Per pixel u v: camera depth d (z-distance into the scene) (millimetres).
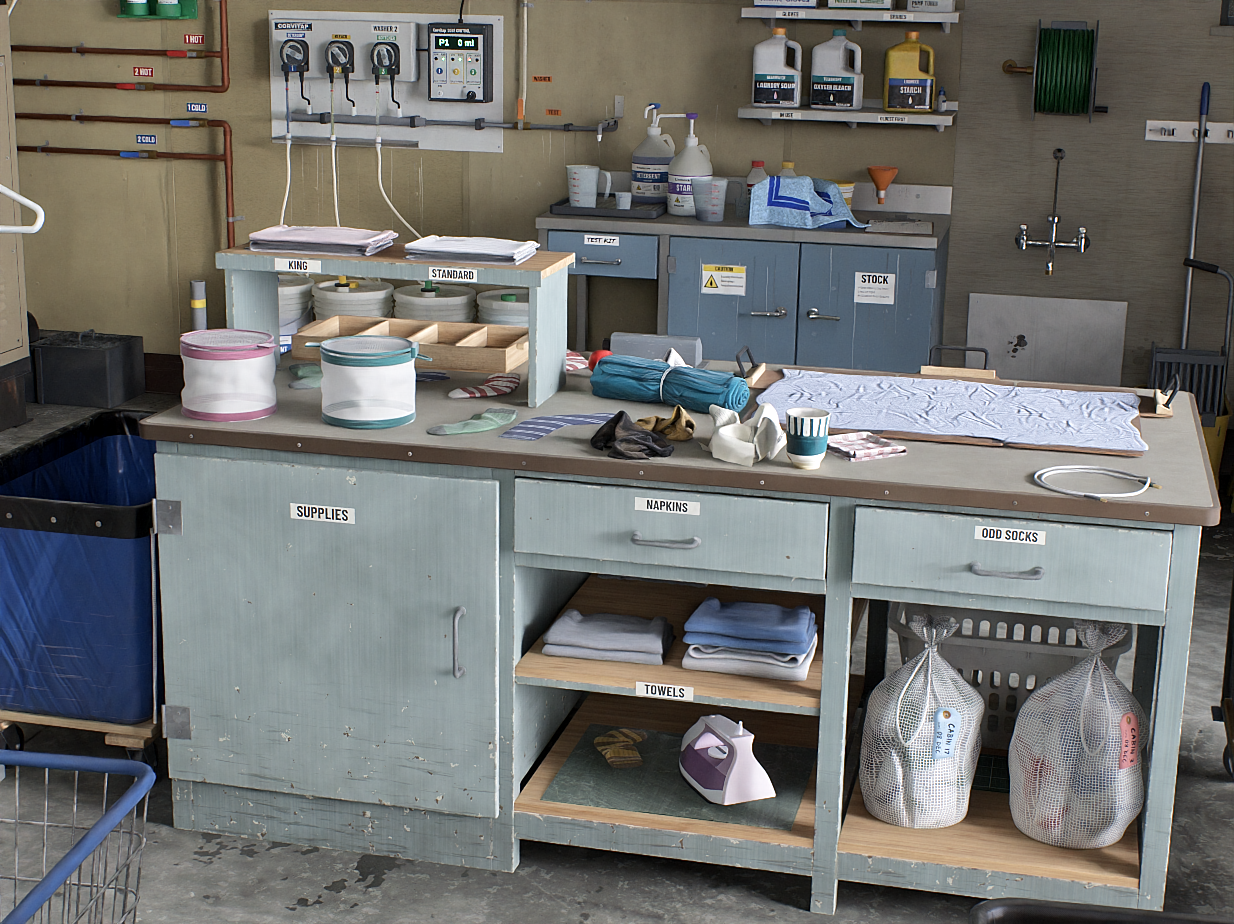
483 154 7116
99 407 7417
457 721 3634
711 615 3629
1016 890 3468
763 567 3415
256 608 3679
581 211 6517
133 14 7204
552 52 6959
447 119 7112
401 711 3658
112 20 7340
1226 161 6498
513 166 7100
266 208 7378
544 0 6919
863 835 3560
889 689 3594
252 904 3569
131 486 4619
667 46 6853
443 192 7190
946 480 3327
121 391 7480
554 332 3898
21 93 7507
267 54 7223
